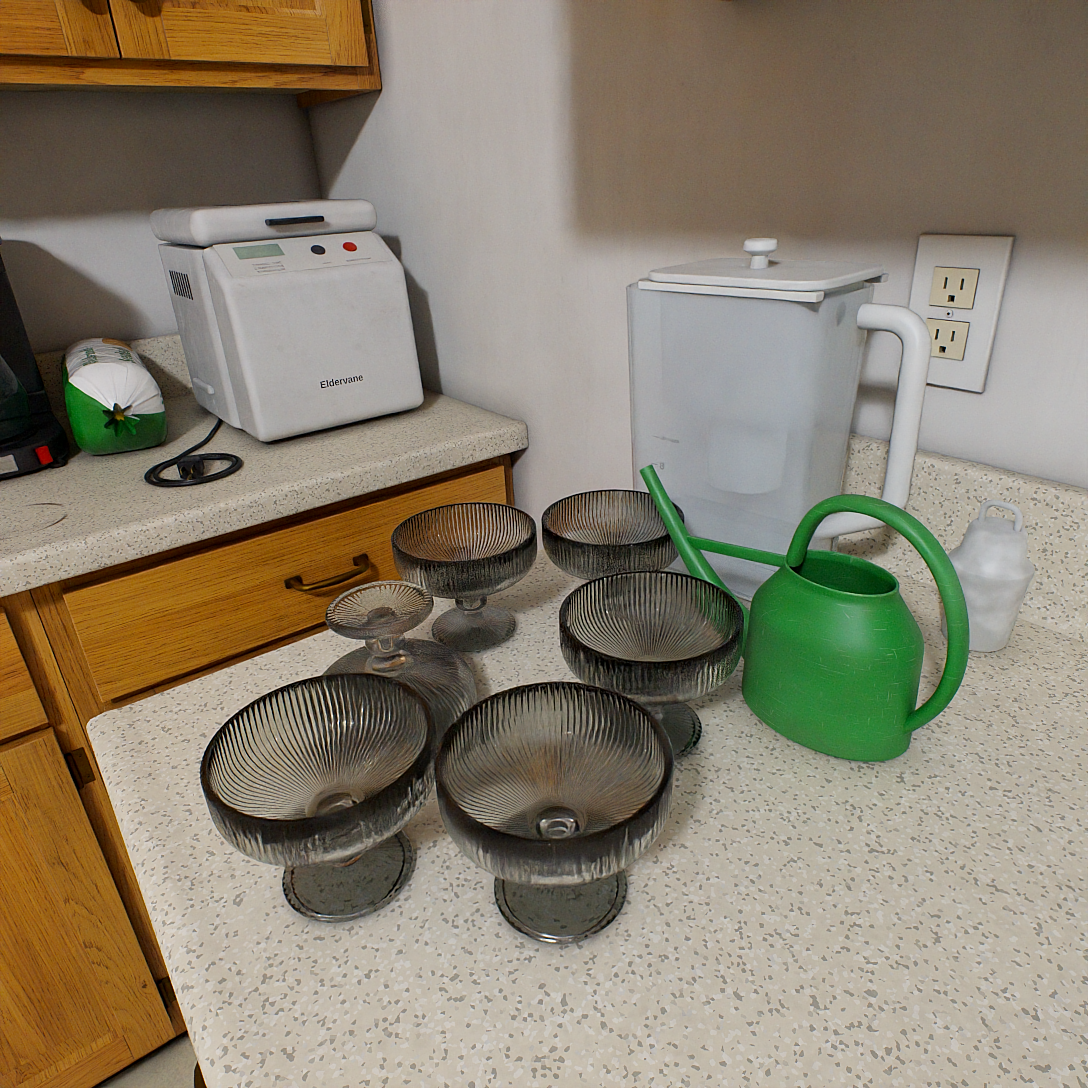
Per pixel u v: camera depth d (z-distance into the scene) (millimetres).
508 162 989
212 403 1205
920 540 411
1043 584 591
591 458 1033
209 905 394
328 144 1377
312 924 381
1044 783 442
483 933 372
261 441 1115
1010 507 527
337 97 1261
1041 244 544
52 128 1193
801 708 469
